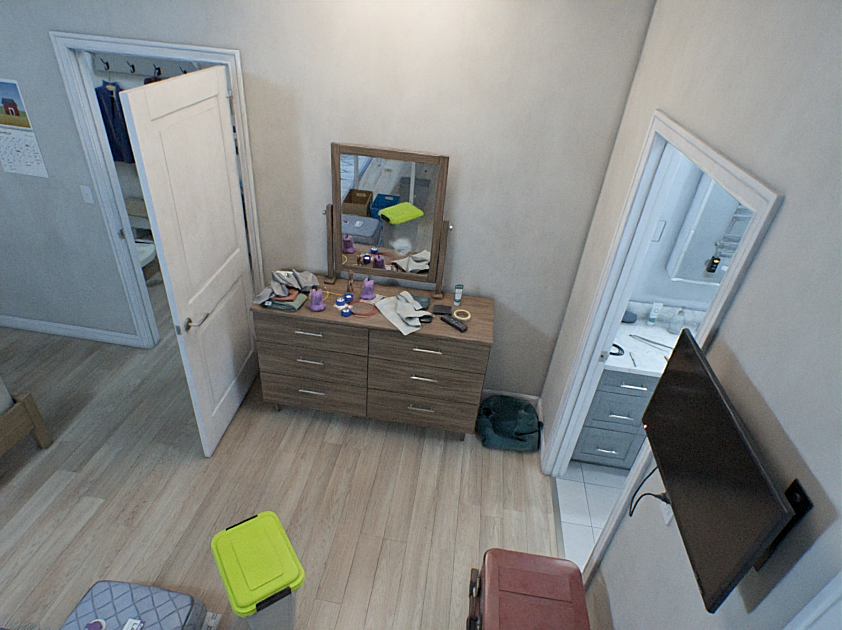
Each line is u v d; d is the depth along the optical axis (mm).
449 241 2967
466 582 2469
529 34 2339
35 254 3485
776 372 1039
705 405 1098
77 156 3028
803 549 899
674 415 1237
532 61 2396
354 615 2302
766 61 1249
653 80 2080
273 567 1911
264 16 2463
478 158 2680
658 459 1291
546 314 3139
